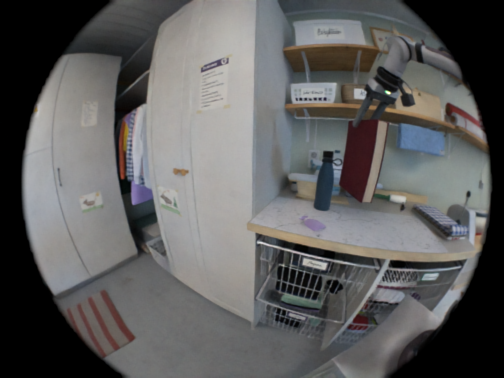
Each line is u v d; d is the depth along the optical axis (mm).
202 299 979
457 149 443
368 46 431
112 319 535
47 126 351
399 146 564
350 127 402
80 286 617
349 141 414
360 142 356
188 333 674
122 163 1044
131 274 1058
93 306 534
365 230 442
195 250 786
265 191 648
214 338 673
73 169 666
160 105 681
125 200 1573
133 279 1009
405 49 130
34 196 291
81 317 340
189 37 501
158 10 516
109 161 965
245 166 519
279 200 738
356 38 455
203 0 414
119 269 1064
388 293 451
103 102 791
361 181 356
